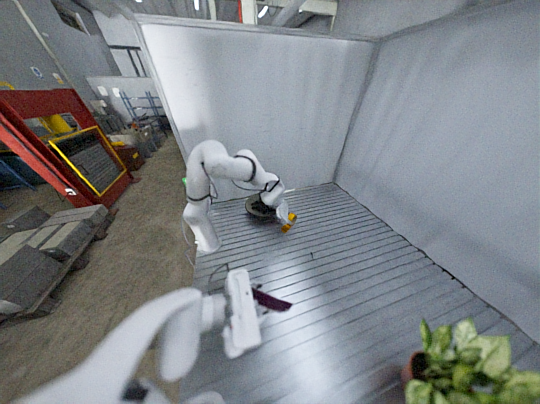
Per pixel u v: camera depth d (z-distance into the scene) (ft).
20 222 5.453
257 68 2.382
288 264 2.387
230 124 2.753
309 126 3.211
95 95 19.110
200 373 1.474
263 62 2.355
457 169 1.983
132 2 19.349
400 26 13.818
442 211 2.213
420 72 2.191
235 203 3.679
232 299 1.351
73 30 17.843
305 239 2.783
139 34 1.796
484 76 1.669
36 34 13.497
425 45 2.086
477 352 1.033
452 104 1.927
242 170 1.577
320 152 3.698
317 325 1.768
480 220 1.881
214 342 1.654
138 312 0.804
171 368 0.846
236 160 1.511
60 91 6.495
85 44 19.287
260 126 2.932
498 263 1.811
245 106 2.668
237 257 2.492
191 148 2.810
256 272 2.285
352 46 2.558
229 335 1.201
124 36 24.106
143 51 1.884
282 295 2.028
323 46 2.447
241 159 1.549
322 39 2.394
